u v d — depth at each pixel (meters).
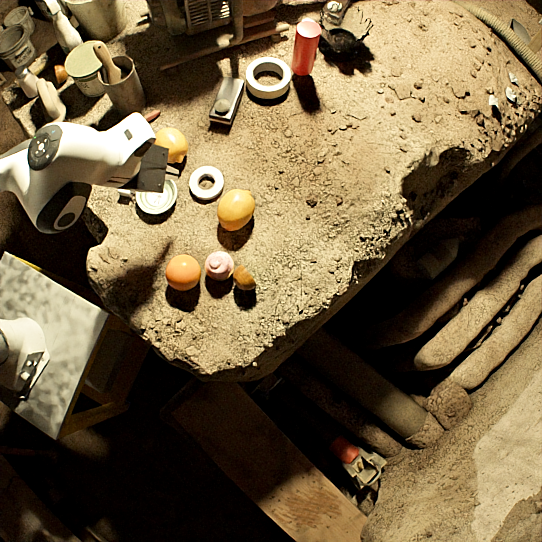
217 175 0.973
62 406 1.012
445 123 1.036
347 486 1.508
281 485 1.321
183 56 0.997
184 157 0.993
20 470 1.665
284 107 1.032
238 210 0.905
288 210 0.982
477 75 1.035
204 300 0.934
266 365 1.121
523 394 1.249
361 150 0.978
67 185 0.572
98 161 0.591
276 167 1.001
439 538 0.916
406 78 1.063
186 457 1.748
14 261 1.074
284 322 0.931
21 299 1.056
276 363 1.182
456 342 1.413
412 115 1.019
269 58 1.014
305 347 1.418
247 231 0.968
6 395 1.003
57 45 1.042
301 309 0.936
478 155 1.041
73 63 0.909
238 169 0.995
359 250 0.972
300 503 1.312
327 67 1.064
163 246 0.951
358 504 1.384
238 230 0.968
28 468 1.672
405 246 1.523
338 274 0.962
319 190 0.968
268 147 1.009
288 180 0.995
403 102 1.033
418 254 1.520
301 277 0.956
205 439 1.337
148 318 0.886
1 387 0.997
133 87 0.908
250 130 1.015
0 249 1.861
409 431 1.385
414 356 1.525
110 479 1.700
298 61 0.962
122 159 0.638
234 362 0.905
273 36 1.051
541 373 1.261
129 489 1.698
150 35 1.057
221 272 0.898
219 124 1.010
